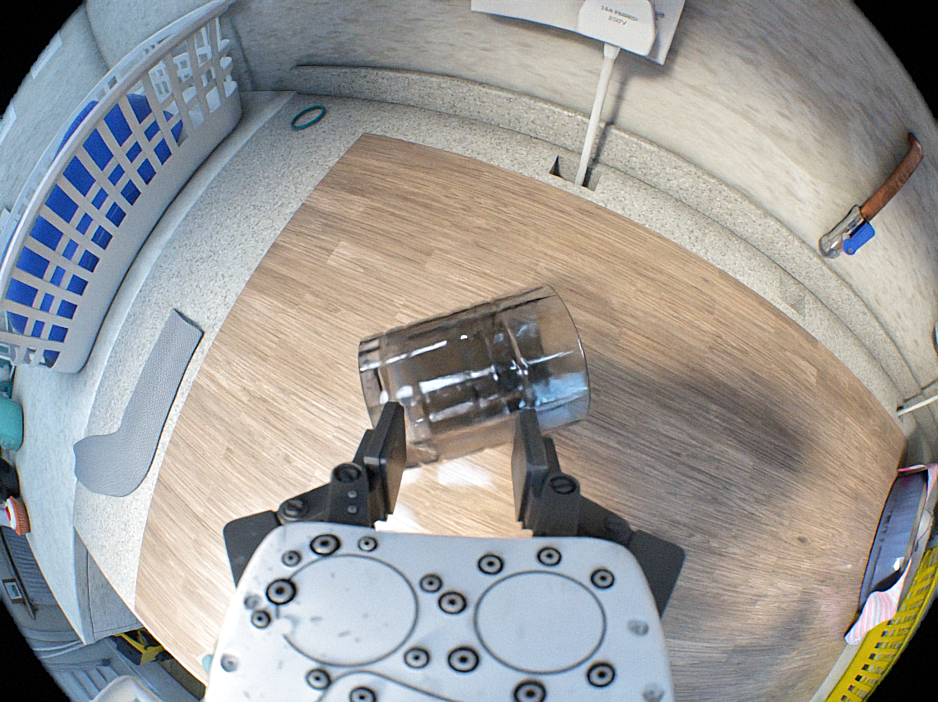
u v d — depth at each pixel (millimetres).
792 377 242
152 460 228
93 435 233
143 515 215
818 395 236
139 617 178
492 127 320
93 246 211
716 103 189
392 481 132
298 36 267
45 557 164
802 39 74
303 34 263
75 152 122
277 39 272
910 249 116
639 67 200
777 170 202
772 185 219
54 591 144
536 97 279
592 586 69
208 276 278
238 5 205
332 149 316
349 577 69
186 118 251
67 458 222
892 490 184
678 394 241
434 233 278
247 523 95
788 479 217
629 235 278
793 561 193
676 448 230
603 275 267
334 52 288
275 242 280
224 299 270
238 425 237
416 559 76
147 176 271
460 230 279
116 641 460
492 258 271
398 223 282
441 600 65
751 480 219
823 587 176
